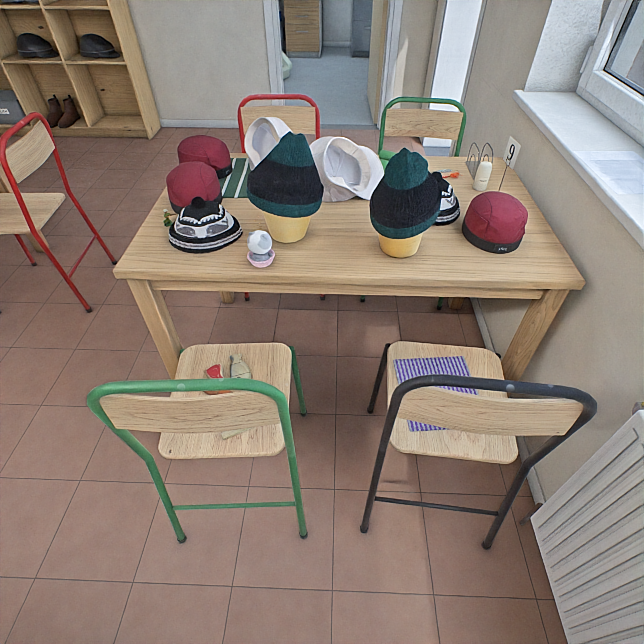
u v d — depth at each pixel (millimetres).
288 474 1468
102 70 3450
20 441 1557
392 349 1285
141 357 1847
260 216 1281
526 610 1186
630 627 804
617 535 847
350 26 5725
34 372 1787
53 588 1223
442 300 2031
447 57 3000
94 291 2161
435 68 3071
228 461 1502
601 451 911
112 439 1563
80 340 1918
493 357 1263
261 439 1068
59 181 3020
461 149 2364
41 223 1793
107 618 1171
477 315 2009
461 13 2813
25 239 2496
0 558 1278
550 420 799
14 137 3589
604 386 1063
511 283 1071
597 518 919
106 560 1275
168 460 1505
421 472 1474
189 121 3721
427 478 1458
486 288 1132
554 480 1290
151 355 1855
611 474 870
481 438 1071
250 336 1937
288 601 1200
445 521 1357
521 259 1127
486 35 2002
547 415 786
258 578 1241
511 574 1249
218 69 3419
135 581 1235
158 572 1252
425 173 969
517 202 1137
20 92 3360
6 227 1768
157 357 1847
